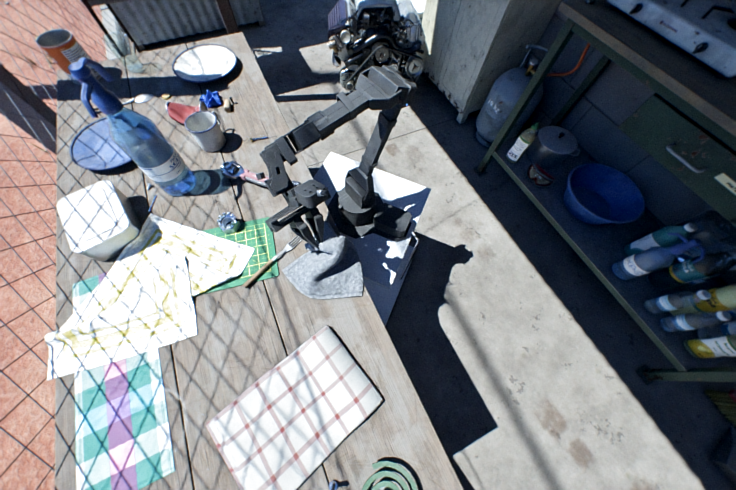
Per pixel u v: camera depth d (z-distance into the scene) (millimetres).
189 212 719
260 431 507
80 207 636
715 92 798
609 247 1346
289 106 2003
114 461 490
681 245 1045
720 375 1011
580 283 1474
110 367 555
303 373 550
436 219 1621
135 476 482
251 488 471
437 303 1402
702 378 1067
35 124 962
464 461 1121
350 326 606
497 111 1637
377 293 1403
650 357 1320
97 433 507
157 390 540
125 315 590
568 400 1229
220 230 695
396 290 1413
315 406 529
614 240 1364
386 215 875
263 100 915
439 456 509
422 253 1522
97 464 488
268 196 749
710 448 1167
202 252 665
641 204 1316
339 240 596
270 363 569
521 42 1574
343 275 637
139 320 592
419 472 498
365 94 550
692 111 834
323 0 2667
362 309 623
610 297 1445
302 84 2114
